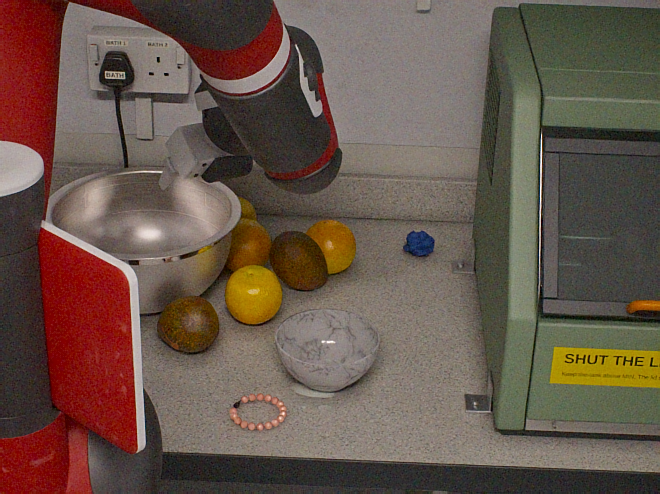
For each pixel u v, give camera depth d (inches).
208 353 68.48
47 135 46.95
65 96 79.35
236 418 63.12
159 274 68.02
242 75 46.36
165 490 93.63
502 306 61.72
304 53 58.48
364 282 75.21
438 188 80.74
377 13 76.33
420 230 80.81
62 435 42.11
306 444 62.12
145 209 76.49
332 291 74.24
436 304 73.38
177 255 67.26
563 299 59.39
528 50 65.46
